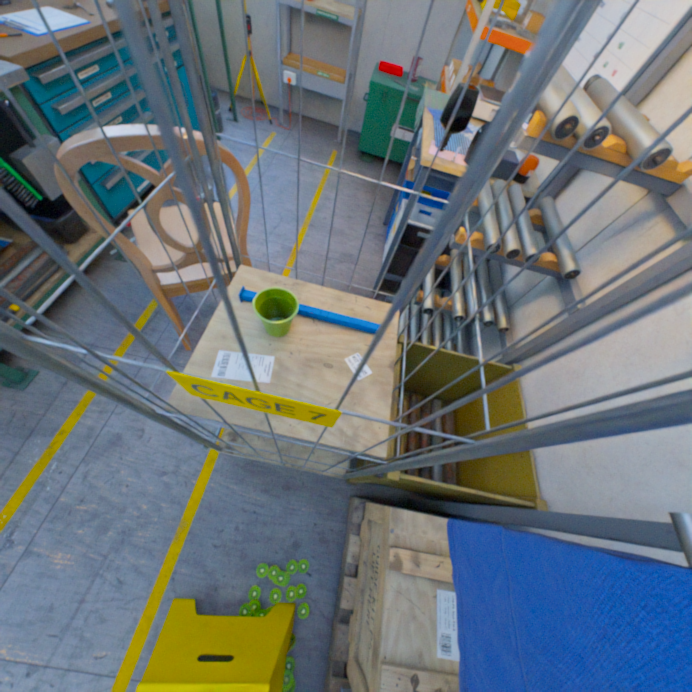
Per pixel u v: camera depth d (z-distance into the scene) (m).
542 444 0.249
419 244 1.873
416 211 1.944
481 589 0.553
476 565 0.576
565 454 0.844
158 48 1.649
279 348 0.727
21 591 0.969
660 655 0.298
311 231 2.183
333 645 0.983
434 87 2.469
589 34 1.126
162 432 1.295
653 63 0.815
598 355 0.817
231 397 0.316
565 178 1.088
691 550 0.313
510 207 0.953
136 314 1.563
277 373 0.691
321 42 2.579
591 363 0.833
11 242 1.372
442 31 2.386
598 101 0.723
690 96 0.741
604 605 0.352
